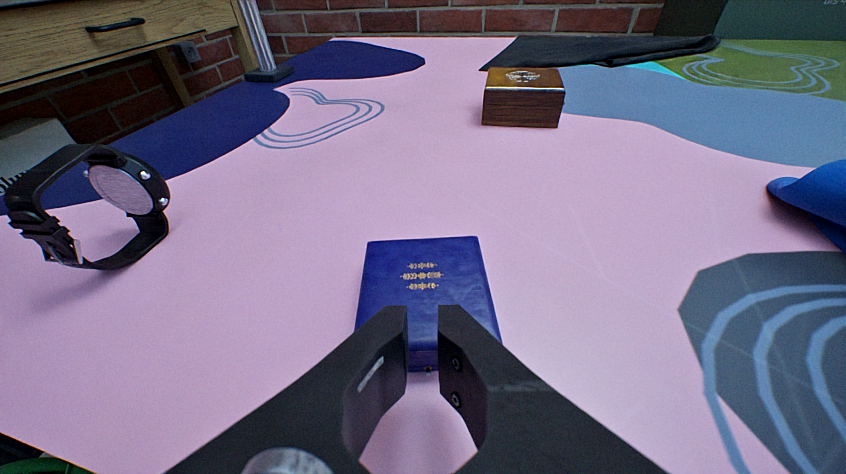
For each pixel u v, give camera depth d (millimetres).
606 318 174
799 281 186
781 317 169
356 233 237
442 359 111
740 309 174
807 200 208
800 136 316
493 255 213
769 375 147
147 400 152
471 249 186
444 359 110
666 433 132
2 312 196
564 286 192
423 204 260
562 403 76
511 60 565
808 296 178
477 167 299
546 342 165
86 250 236
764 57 521
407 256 184
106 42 667
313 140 359
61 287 210
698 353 157
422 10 1218
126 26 664
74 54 621
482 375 87
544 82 343
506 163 302
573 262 205
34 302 201
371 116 404
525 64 516
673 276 193
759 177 266
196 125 410
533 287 192
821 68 469
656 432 133
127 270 219
